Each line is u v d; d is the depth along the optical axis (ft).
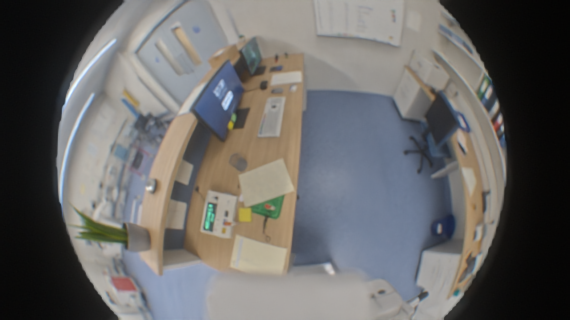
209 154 3.089
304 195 4.629
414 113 4.175
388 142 4.679
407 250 2.809
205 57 5.002
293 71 3.881
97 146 4.207
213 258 2.031
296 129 2.838
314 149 5.276
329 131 5.475
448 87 2.087
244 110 3.411
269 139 2.873
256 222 2.211
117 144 6.866
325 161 4.977
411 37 1.988
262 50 4.534
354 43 3.516
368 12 2.009
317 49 4.216
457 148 1.589
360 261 3.237
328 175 4.736
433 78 2.192
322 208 4.312
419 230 2.937
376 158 4.555
